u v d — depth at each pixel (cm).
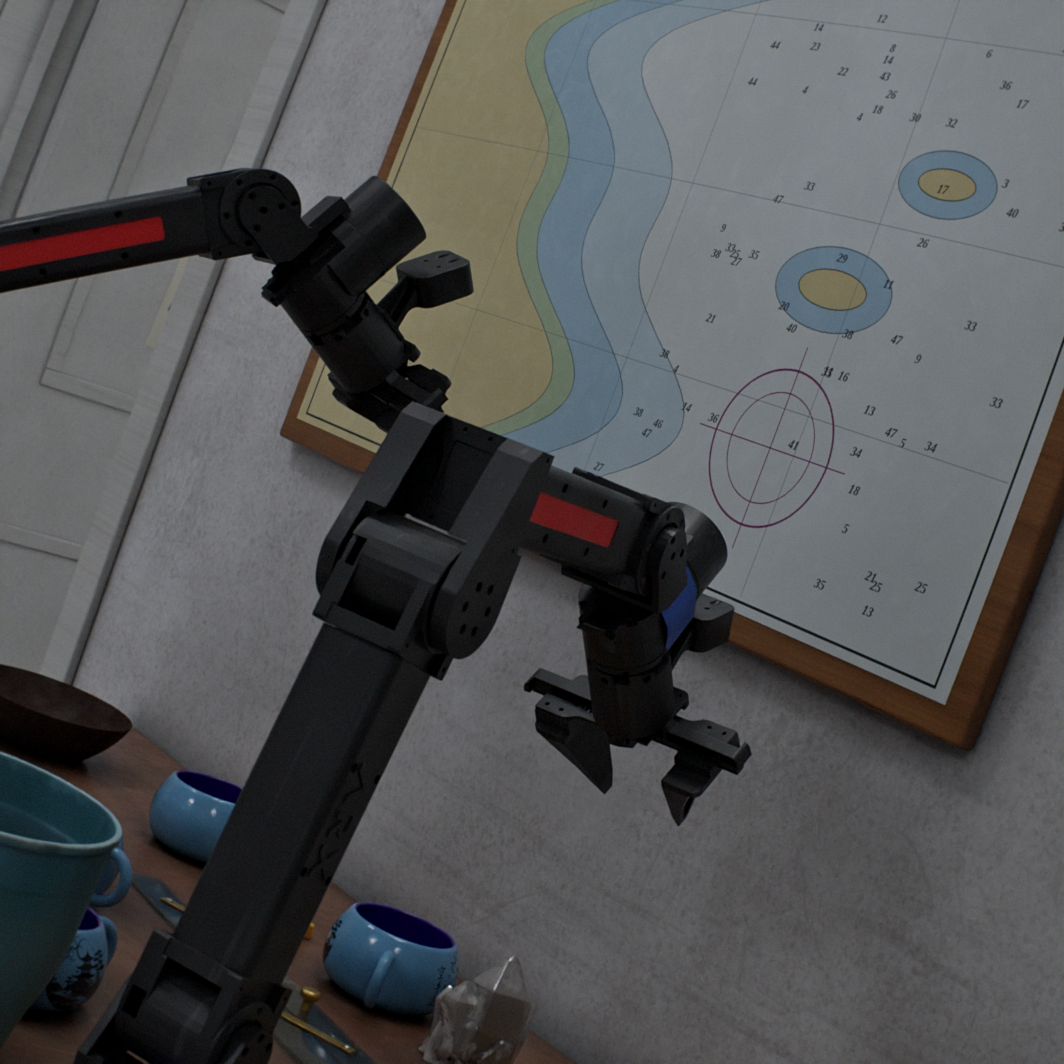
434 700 190.9
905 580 150.6
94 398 338.6
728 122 177.1
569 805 174.2
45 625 344.9
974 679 143.8
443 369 198.5
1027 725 142.0
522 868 176.6
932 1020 141.4
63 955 114.8
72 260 141.0
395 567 106.1
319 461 214.2
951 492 149.4
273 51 240.9
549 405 185.5
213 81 336.1
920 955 143.7
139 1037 103.4
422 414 110.2
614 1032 163.8
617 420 178.3
